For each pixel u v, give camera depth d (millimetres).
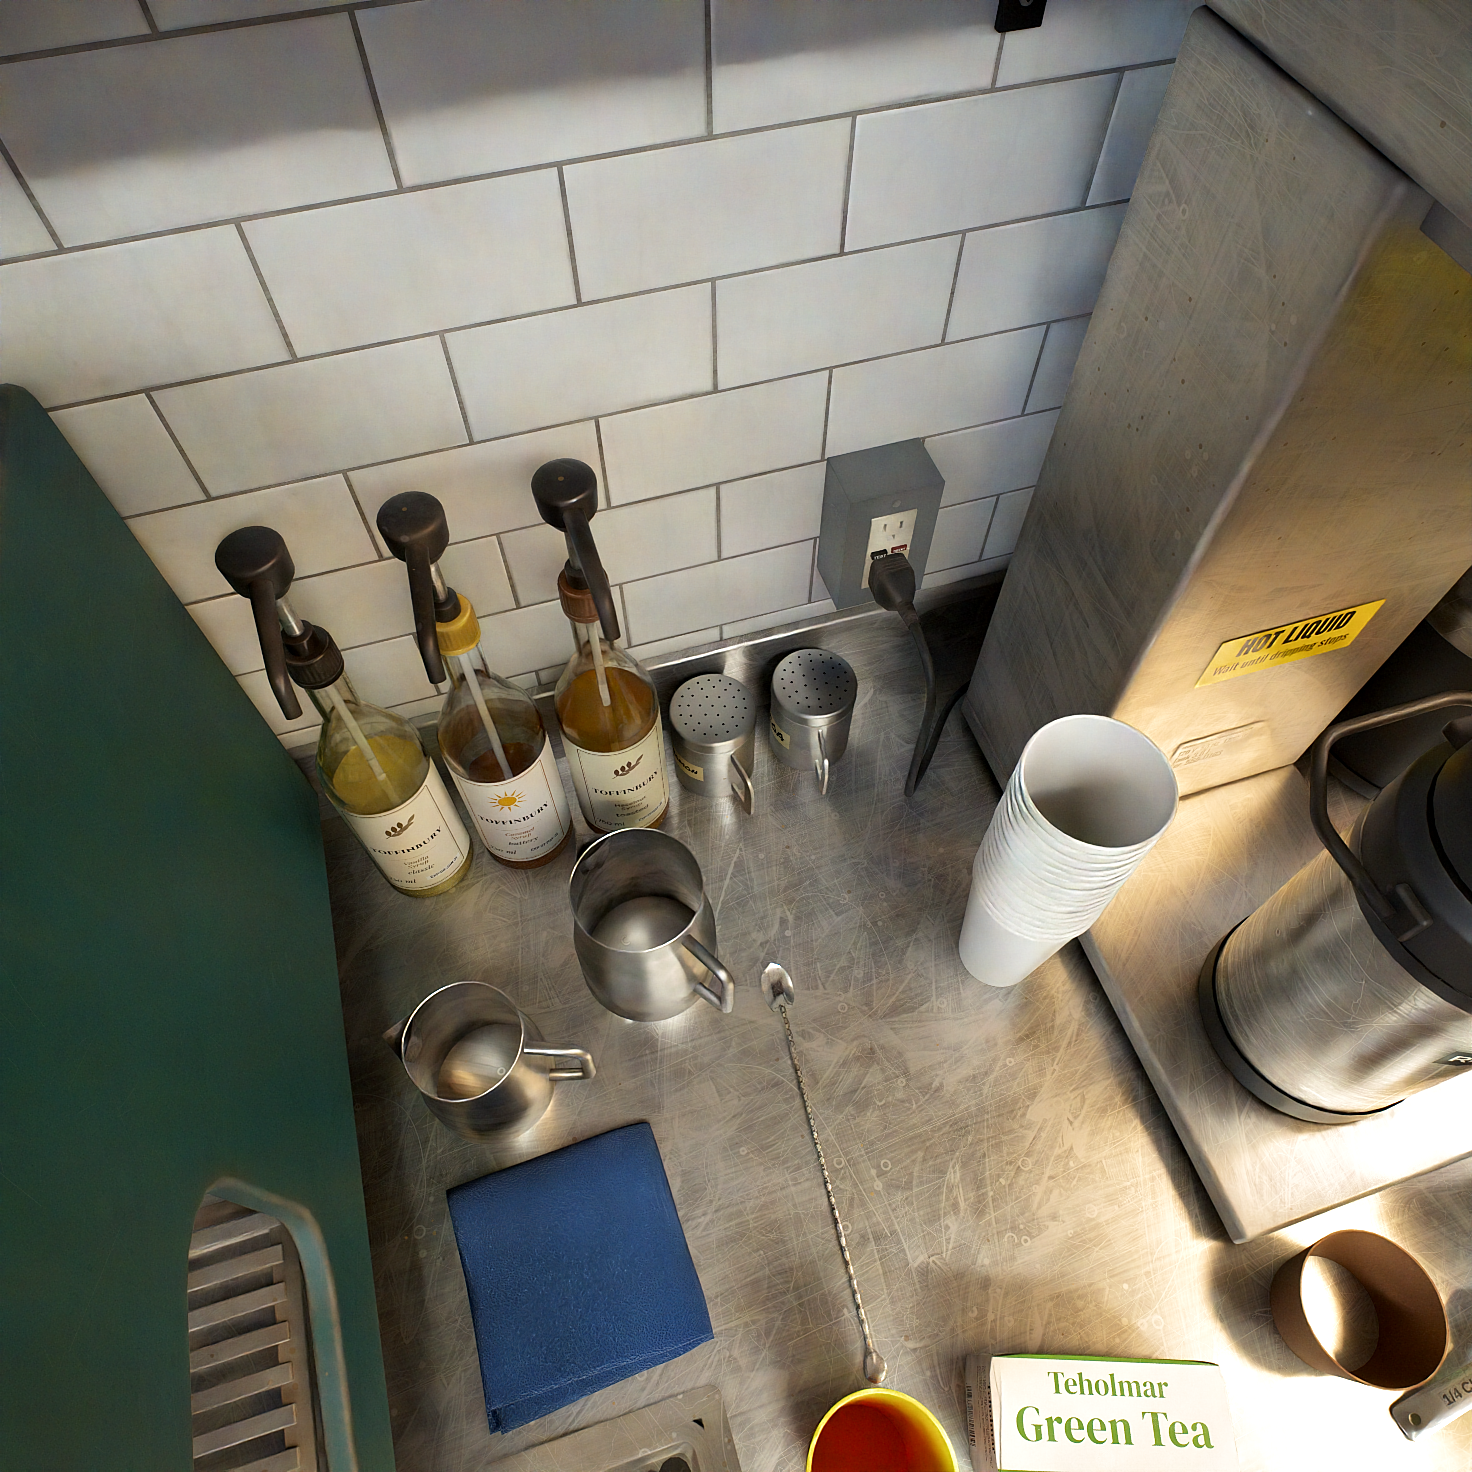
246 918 586
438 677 536
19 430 461
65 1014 374
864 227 582
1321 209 413
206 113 440
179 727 561
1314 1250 693
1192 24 453
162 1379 373
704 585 800
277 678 516
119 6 401
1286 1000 647
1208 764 809
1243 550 556
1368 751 861
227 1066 505
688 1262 698
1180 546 559
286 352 540
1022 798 595
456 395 594
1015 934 687
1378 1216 718
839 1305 691
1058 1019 793
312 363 550
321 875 768
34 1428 298
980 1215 720
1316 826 557
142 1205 392
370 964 818
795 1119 755
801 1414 659
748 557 788
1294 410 468
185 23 412
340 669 630
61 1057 364
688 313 595
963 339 674
